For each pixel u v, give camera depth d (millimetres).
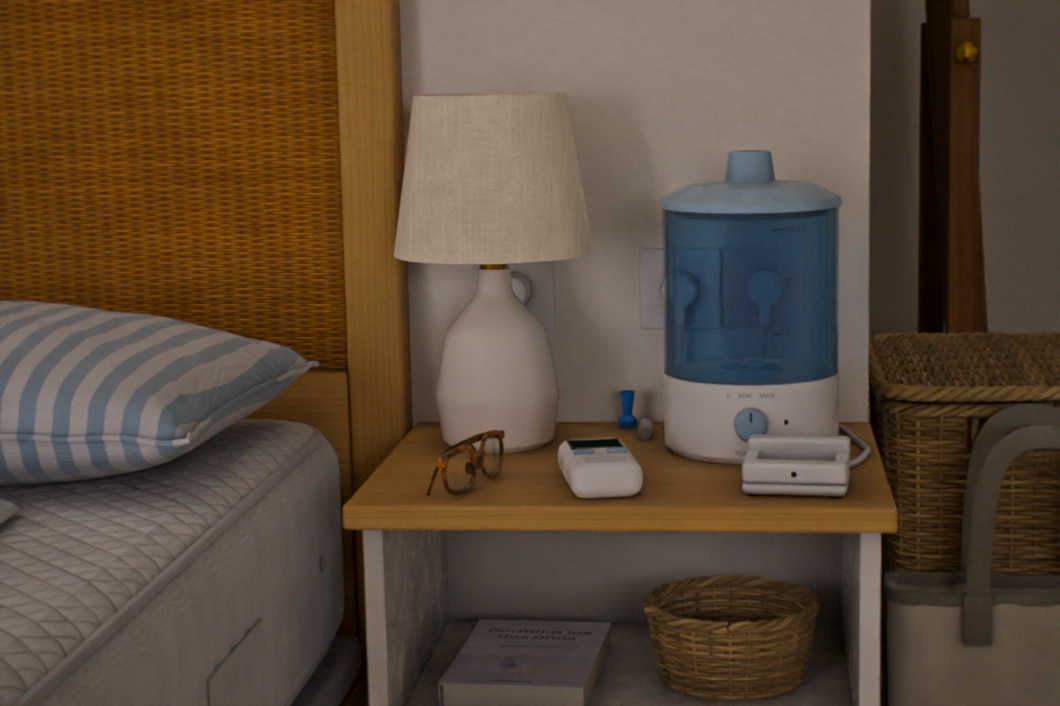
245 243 2003
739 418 1772
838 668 1877
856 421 1995
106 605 1310
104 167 2008
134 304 2027
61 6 1987
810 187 1802
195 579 1446
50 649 1212
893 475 2208
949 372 2242
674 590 1901
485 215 1797
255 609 1593
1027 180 3608
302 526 1760
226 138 1988
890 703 2113
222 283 2013
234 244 2005
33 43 1996
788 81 1949
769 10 1940
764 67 1950
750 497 1666
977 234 2873
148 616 1342
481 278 1886
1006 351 2352
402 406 1996
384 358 1989
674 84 1962
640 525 1641
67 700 1176
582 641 1902
